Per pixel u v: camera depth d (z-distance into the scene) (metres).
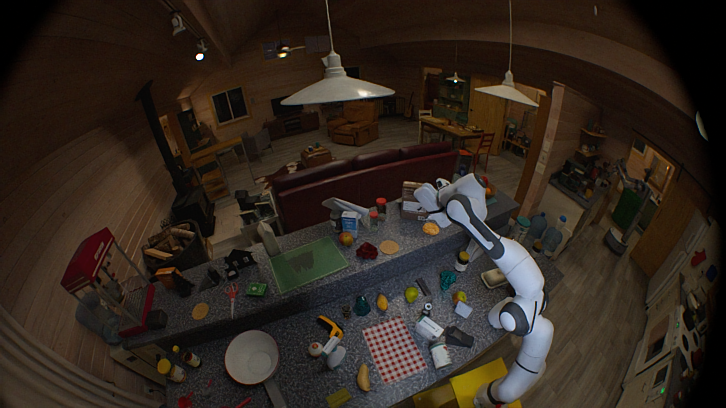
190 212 2.868
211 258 2.817
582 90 1.789
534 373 0.517
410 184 1.173
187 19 0.778
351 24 4.477
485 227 0.606
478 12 1.871
